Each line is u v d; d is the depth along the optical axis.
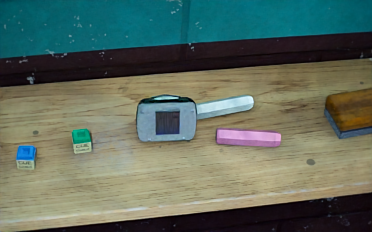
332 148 0.952
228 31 1.009
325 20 1.026
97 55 0.998
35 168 0.901
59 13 0.937
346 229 1.418
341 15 1.024
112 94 1.004
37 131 0.946
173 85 1.023
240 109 0.984
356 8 1.020
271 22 1.011
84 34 0.969
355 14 1.027
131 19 0.965
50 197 0.870
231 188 0.895
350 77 1.056
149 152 0.931
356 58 1.090
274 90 1.027
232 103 0.978
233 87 1.027
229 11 0.985
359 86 1.043
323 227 1.397
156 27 0.982
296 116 0.992
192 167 0.917
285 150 0.946
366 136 0.971
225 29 1.006
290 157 0.937
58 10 0.933
